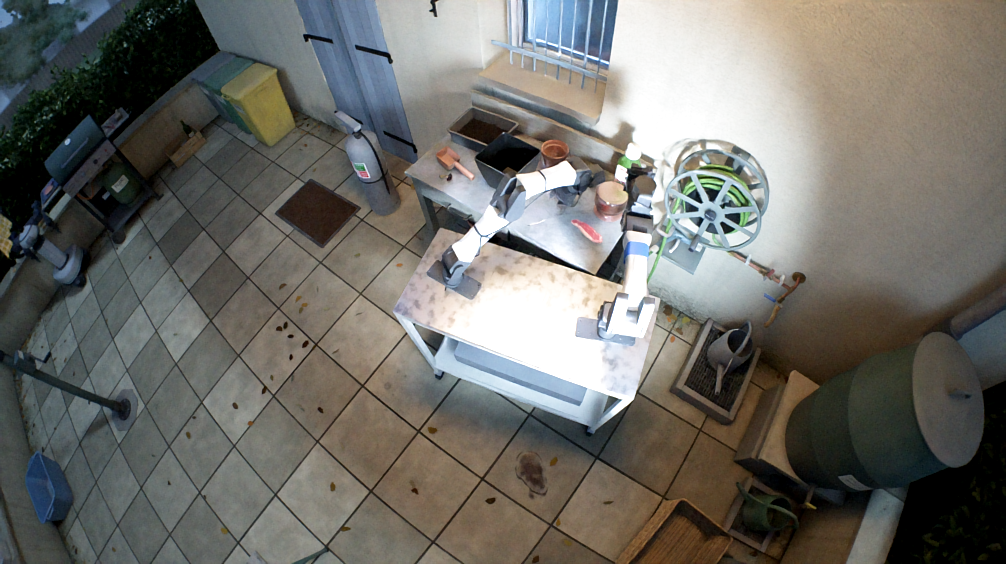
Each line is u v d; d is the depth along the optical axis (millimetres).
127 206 2820
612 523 1728
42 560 1165
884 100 752
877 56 682
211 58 3188
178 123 3149
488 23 1539
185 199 2927
